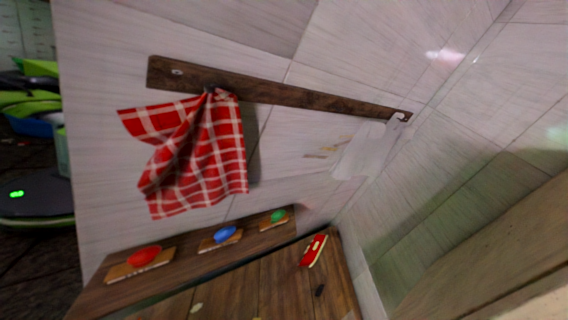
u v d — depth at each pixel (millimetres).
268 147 344
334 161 512
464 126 484
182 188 270
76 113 179
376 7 280
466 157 457
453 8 375
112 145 211
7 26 932
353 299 599
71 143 191
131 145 222
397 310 316
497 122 423
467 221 417
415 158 578
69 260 712
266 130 316
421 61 432
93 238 272
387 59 366
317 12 239
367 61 341
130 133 195
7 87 465
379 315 528
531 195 325
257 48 229
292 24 232
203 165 267
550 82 368
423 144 568
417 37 372
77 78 165
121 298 268
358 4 262
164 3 165
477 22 454
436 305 214
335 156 498
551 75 370
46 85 515
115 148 215
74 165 204
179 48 189
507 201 371
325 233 763
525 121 383
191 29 185
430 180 517
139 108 197
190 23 182
